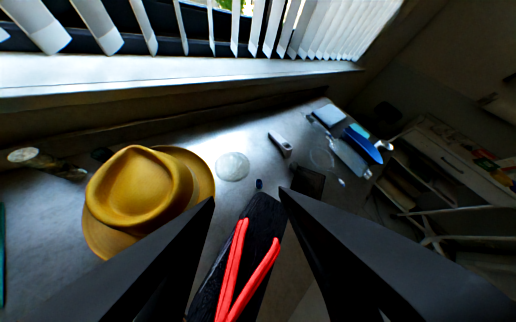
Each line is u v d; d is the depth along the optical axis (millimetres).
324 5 493
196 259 62
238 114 547
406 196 1481
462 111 1171
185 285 53
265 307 254
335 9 524
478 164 995
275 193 394
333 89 1074
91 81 264
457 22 1036
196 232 68
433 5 925
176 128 420
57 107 262
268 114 610
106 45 262
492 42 964
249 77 455
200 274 255
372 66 1192
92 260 229
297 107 718
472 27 999
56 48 238
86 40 292
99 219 186
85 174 293
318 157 536
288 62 654
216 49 457
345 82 1109
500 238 1072
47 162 231
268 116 601
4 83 215
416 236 1513
